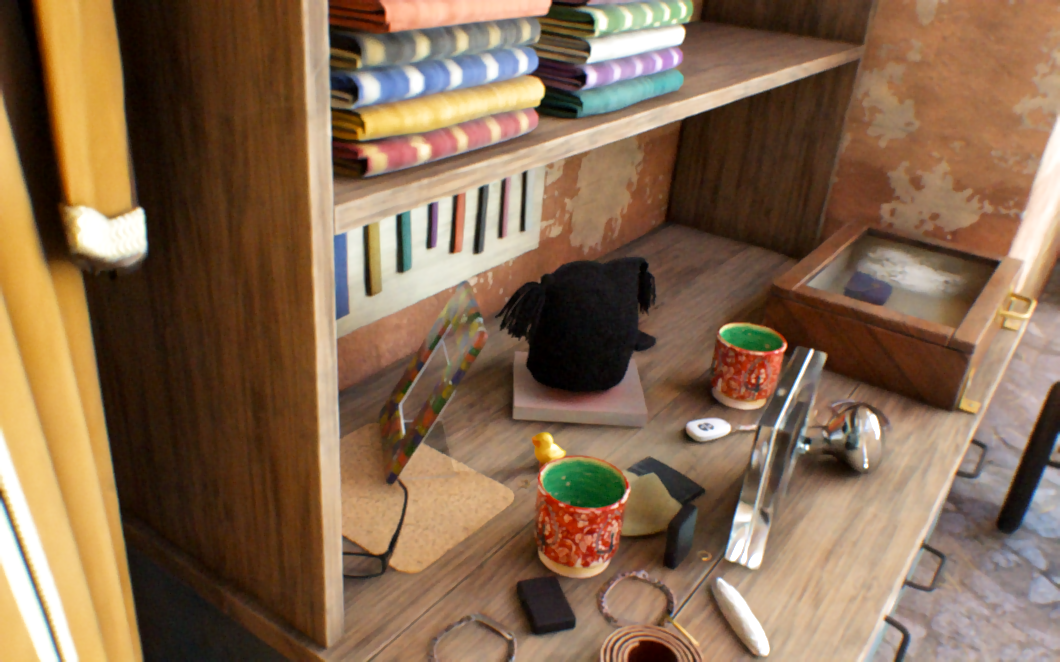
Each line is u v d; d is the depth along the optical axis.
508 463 0.981
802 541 0.896
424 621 0.764
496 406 1.086
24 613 0.417
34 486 0.440
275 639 0.754
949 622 1.908
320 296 0.584
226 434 0.703
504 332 1.266
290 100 0.527
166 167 0.625
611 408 1.062
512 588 0.807
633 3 0.857
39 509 0.444
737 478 0.986
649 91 0.914
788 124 1.543
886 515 0.944
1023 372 2.997
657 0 0.901
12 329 0.443
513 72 0.711
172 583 0.860
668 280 1.480
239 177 0.581
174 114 0.598
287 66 0.518
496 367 1.173
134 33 0.592
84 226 0.456
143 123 0.622
